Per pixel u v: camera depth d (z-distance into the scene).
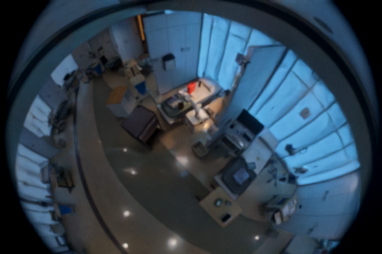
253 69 0.927
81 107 3.599
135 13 1.967
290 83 1.589
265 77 1.638
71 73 4.228
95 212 1.783
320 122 1.232
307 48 0.569
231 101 1.225
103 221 1.704
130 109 3.398
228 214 1.498
